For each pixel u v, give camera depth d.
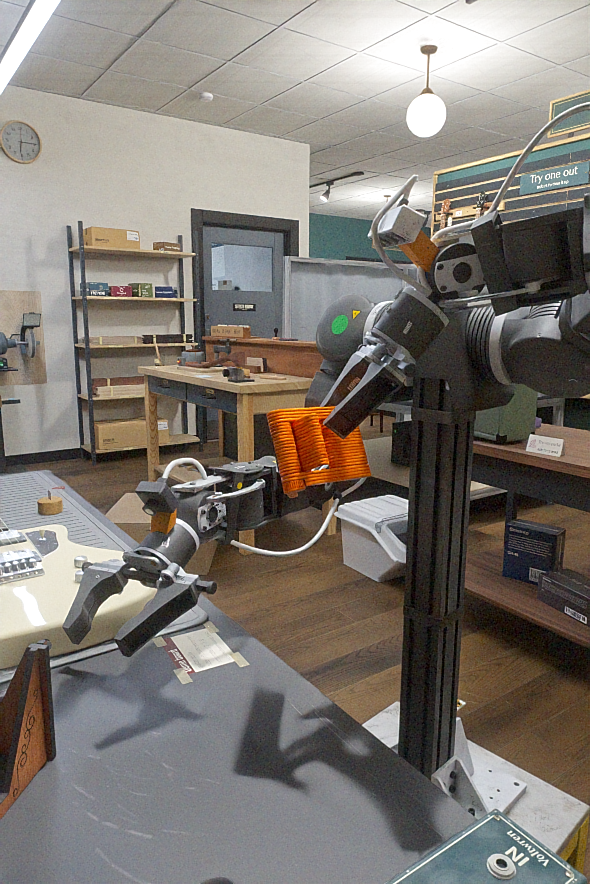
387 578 2.891
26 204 4.826
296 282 4.410
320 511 3.923
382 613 2.570
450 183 4.811
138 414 5.616
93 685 0.684
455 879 0.359
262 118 5.393
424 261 0.602
